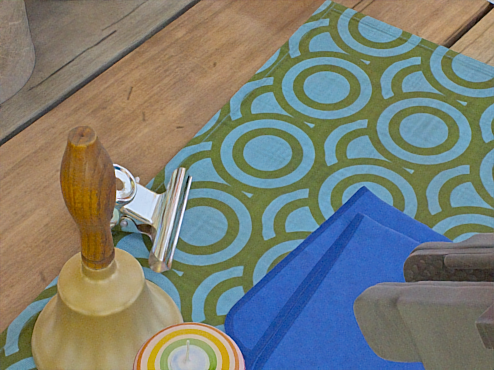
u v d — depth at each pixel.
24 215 0.688
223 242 0.671
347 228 0.674
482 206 0.690
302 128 0.733
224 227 0.678
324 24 0.801
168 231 0.660
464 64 0.774
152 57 0.783
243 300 0.640
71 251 0.670
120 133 0.734
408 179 0.704
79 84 0.768
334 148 0.722
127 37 0.796
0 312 0.641
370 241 0.665
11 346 0.622
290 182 0.702
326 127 0.734
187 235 0.674
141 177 0.709
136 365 0.526
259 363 0.610
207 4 0.820
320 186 0.700
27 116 0.745
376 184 0.701
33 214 0.689
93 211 0.527
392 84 0.761
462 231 0.677
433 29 0.803
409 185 0.701
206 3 0.821
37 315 0.636
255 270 0.657
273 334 0.623
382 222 0.677
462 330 0.372
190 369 0.521
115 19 0.809
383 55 0.780
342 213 0.683
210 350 0.528
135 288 0.581
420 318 0.383
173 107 0.750
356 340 0.620
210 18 0.810
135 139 0.731
